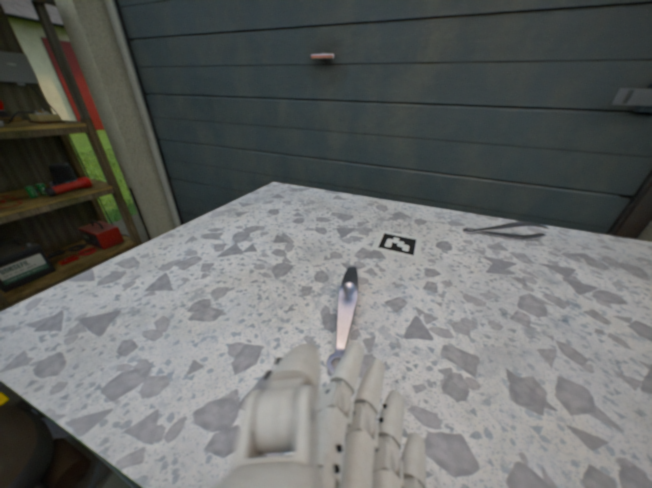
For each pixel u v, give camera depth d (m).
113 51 1.292
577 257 0.464
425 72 0.875
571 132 0.800
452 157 0.963
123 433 0.202
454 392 0.239
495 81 0.814
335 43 0.940
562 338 0.300
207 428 0.207
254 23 1.018
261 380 0.244
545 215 0.932
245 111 1.219
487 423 0.217
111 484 0.639
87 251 1.579
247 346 0.276
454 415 0.222
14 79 1.238
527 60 0.764
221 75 1.180
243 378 0.245
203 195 1.617
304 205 0.647
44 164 1.449
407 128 0.978
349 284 0.324
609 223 0.869
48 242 1.543
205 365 0.255
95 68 1.251
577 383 0.251
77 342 0.274
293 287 0.365
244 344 0.279
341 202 0.674
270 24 0.996
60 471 0.583
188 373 0.248
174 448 0.195
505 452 0.199
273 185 0.786
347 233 0.518
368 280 0.385
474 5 0.754
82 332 0.286
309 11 0.925
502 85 0.812
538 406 0.231
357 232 0.524
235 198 1.518
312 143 1.160
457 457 0.195
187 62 1.218
